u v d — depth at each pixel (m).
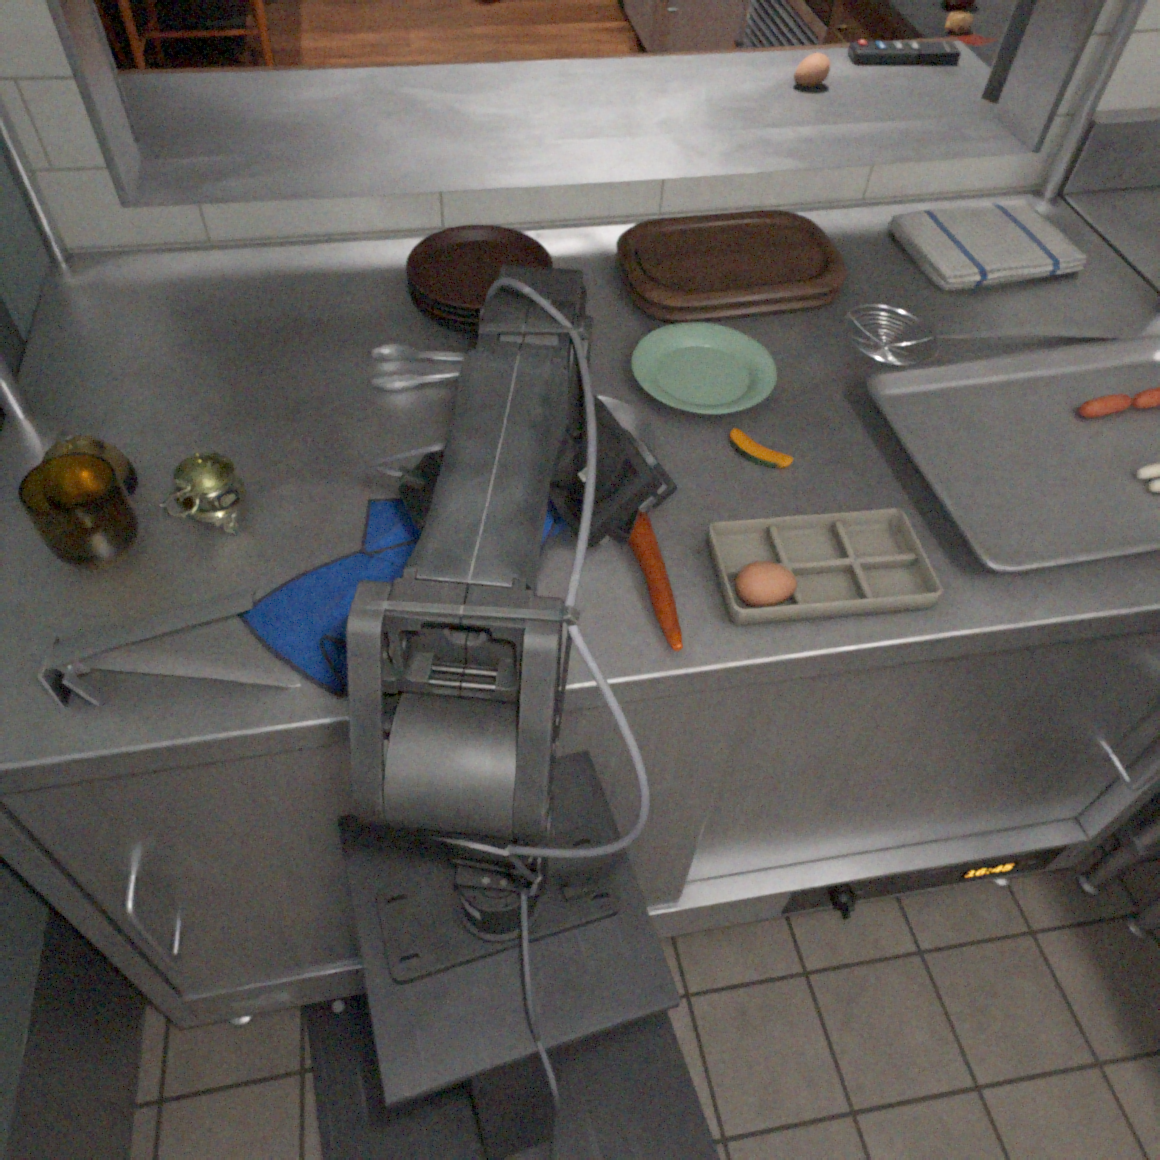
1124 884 1.653
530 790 0.402
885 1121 1.405
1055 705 1.134
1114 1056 1.476
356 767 0.403
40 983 1.119
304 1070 1.419
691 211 1.311
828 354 1.114
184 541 0.890
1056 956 1.569
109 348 1.071
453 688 0.421
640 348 1.077
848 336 1.094
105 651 0.758
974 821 1.386
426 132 1.326
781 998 1.508
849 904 1.396
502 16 4.030
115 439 0.976
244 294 1.148
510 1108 1.113
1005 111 1.391
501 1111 1.110
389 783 0.406
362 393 1.038
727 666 0.823
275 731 0.767
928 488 0.973
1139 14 1.192
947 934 1.584
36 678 0.788
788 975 1.531
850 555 0.887
